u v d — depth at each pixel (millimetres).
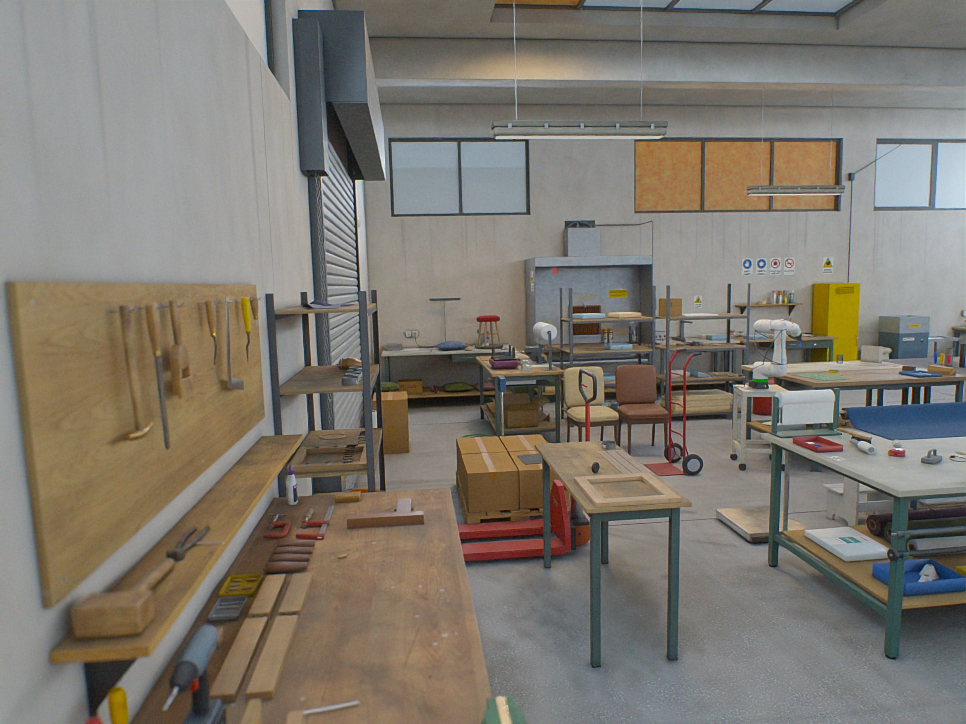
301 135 4073
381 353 10529
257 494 2005
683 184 10829
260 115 3012
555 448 4087
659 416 6787
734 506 5295
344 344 5859
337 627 1833
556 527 4606
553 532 4849
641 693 2918
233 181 2500
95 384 1314
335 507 2844
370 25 7033
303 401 3899
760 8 7181
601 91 9710
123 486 1421
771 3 7149
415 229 10349
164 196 1778
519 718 1235
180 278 1881
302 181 4172
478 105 10221
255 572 2204
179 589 1372
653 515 3067
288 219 3632
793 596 3767
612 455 3884
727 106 10641
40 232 1166
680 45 7739
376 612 1913
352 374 3353
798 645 3261
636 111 10493
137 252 1587
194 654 1316
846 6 7212
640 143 10671
